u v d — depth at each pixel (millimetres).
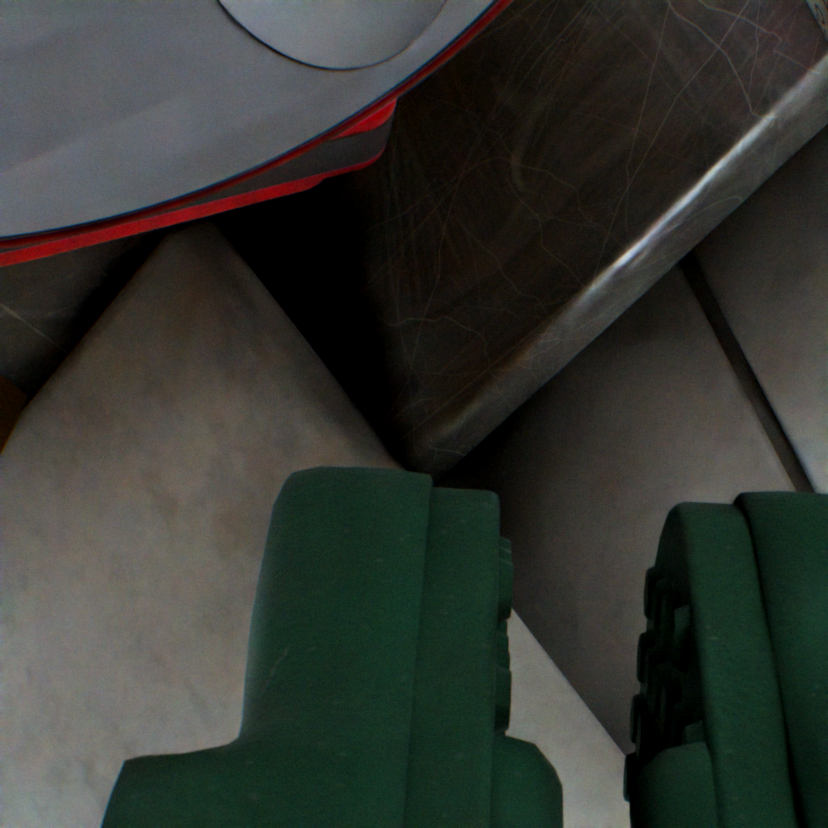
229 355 383
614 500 405
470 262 371
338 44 134
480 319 371
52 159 131
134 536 418
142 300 388
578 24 345
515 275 364
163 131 134
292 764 74
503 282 366
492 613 84
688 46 330
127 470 410
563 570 418
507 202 362
